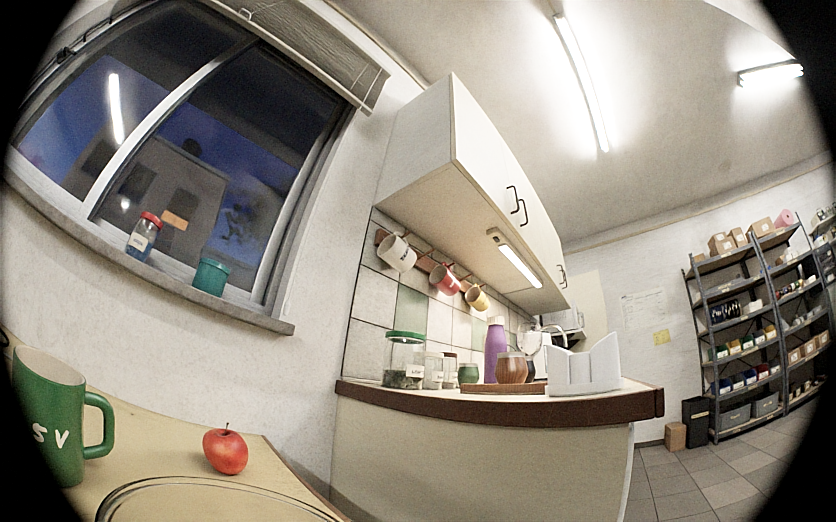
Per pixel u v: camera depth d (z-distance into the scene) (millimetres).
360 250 707
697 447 831
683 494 436
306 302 541
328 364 537
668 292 1893
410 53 1298
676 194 1871
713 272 1493
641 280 2187
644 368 1810
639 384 252
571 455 199
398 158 803
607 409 192
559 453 210
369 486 353
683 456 841
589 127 1566
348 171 743
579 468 184
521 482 218
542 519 172
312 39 631
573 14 853
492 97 1535
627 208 2288
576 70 1190
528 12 933
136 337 236
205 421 289
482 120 936
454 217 801
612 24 805
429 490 286
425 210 783
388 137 953
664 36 680
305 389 474
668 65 841
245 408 361
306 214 639
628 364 1962
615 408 186
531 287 1277
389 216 826
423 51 1280
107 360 175
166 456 133
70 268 140
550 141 1784
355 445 424
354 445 425
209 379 327
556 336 1812
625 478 156
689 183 1668
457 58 1304
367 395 447
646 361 1824
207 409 302
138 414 174
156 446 137
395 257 687
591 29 896
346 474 401
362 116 860
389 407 399
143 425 158
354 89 751
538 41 1089
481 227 836
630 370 1918
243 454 195
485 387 452
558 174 2088
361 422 442
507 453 251
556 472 199
